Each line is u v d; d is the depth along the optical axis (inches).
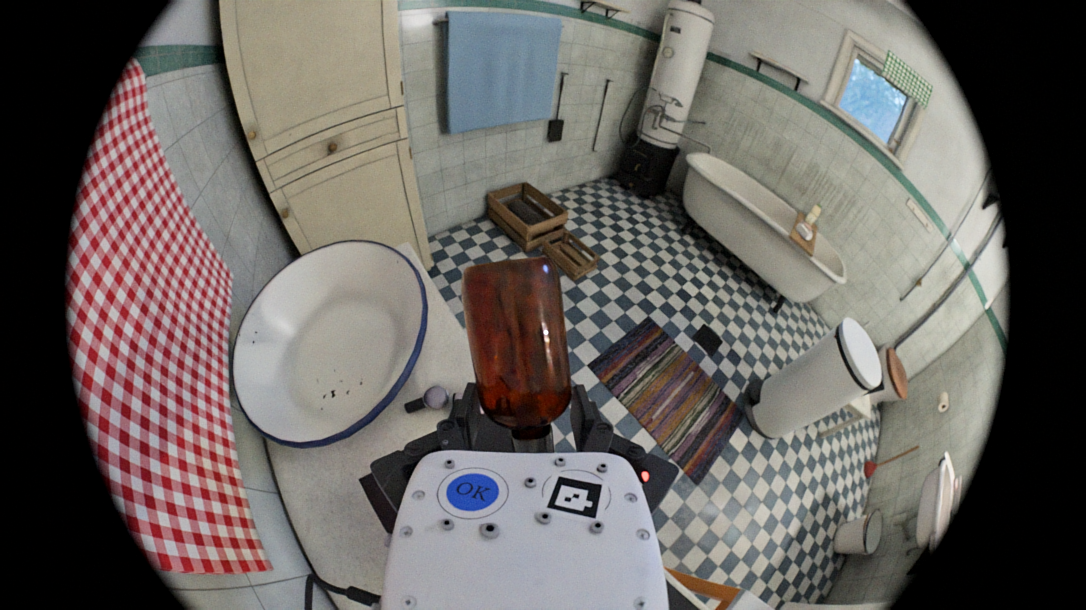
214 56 9.18
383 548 10.09
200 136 10.82
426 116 47.27
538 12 40.93
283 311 16.37
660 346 55.24
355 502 11.48
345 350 17.41
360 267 19.36
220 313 9.61
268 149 23.05
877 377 21.46
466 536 2.72
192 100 7.92
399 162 39.30
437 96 45.41
